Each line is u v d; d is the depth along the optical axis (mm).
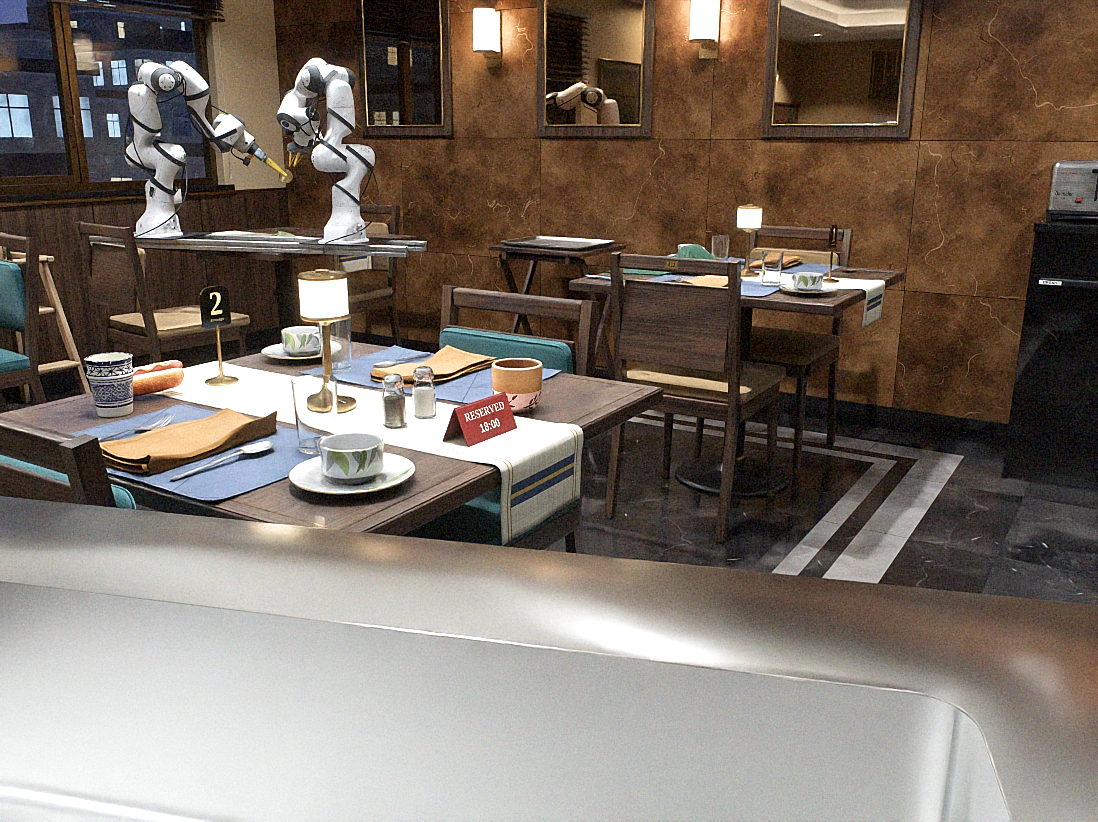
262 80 5561
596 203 4749
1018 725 532
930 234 3975
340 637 645
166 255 5176
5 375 3356
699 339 2940
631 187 4631
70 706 715
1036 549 3010
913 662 595
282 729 676
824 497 3436
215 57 5271
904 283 4072
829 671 585
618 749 619
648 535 3103
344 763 672
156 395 1830
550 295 5010
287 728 675
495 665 623
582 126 4666
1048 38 3604
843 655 603
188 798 713
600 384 1925
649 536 3095
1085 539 3086
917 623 643
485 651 622
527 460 1493
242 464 1442
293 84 5606
